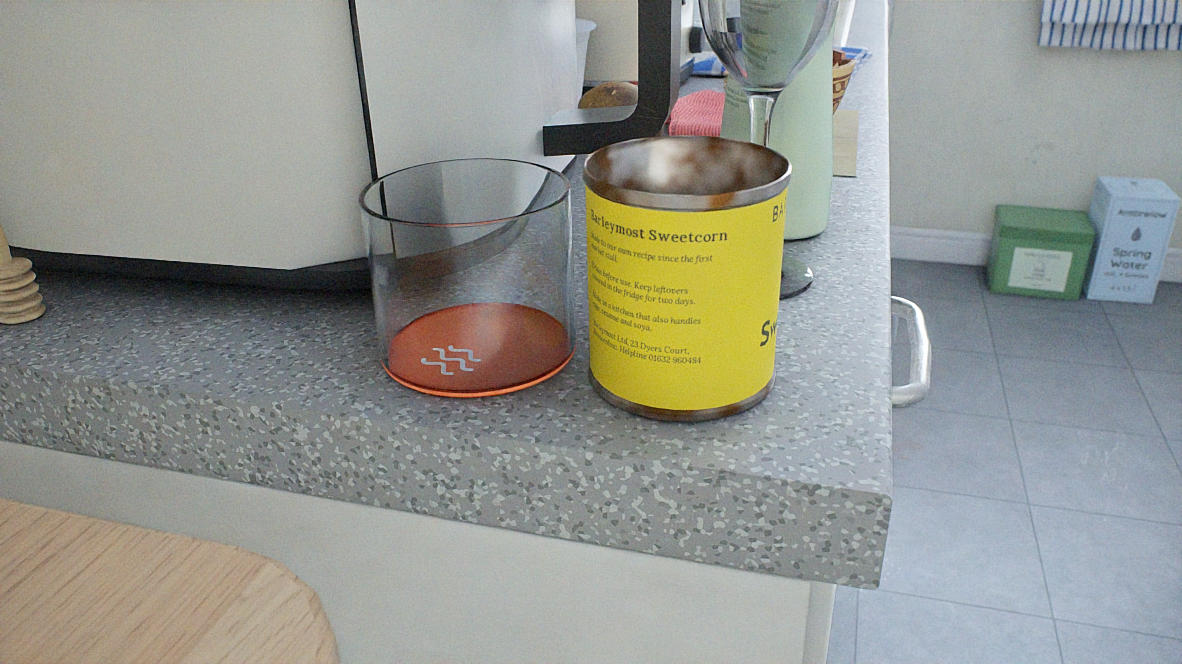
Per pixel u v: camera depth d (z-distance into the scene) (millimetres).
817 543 303
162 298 432
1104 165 2526
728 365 319
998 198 2644
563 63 498
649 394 324
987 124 2564
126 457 380
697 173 356
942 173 2657
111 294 438
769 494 299
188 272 417
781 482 296
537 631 358
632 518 320
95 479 392
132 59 373
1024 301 2499
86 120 392
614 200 300
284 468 357
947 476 1796
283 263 402
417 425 329
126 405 366
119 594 269
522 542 339
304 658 247
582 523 327
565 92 507
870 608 1483
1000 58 2480
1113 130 2481
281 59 366
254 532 379
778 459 305
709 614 329
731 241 298
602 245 313
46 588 272
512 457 322
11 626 258
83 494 399
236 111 373
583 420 329
